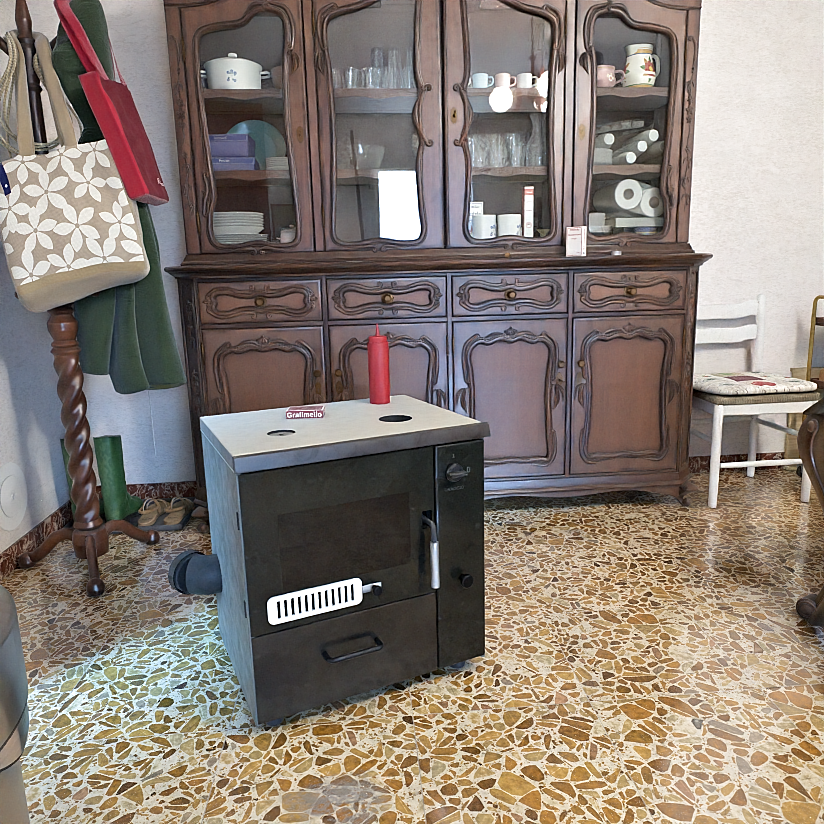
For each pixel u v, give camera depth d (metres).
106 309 2.140
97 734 1.455
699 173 2.917
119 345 2.160
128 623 1.921
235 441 1.413
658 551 2.314
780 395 2.642
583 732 1.421
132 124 2.052
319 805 1.244
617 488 2.668
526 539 2.446
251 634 1.366
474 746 1.388
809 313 3.084
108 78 1.982
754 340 3.086
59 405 2.723
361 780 1.303
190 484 2.981
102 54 1.974
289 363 2.484
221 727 1.467
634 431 2.651
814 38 2.848
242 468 1.298
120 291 2.149
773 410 2.654
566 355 2.568
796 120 2.908
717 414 2.629
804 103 2.897
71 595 2.102
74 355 2.150
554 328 2.533
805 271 3.043
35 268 1.925
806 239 3.015
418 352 2.517
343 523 1.421
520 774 1.308
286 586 1.405
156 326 2.162
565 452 2.637
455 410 2.562
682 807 1.218
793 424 3.148
